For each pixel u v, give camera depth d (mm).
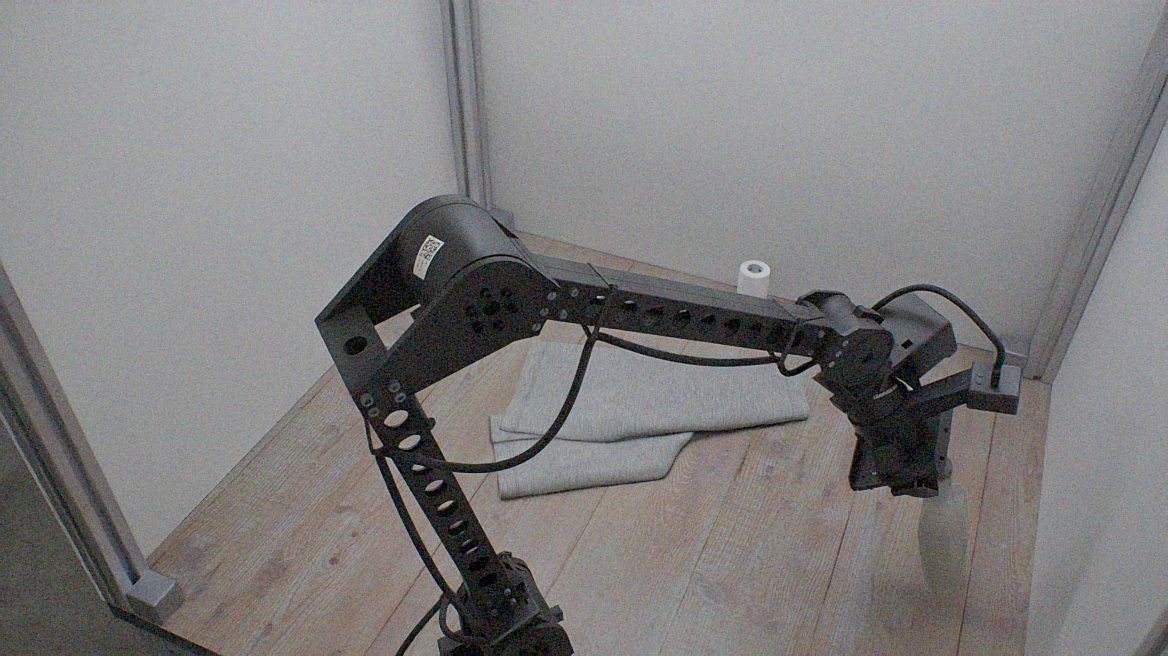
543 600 860
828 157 1299
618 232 1526
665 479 1191
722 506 1158
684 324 745
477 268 557
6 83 787
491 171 1558
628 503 1162
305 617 1040
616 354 1363
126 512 1049
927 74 1179
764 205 1385
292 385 1276
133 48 895
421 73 1365
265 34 1052
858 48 1194
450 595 724
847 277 1400
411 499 1167
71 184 871
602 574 1083
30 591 2107
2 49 776
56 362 909
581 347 1375
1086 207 1182
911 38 1161
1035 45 1108
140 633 1101
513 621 811
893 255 1348
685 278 1509
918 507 1157
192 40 958
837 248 1378
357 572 1085
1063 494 1039
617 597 1060
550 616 843
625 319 682
